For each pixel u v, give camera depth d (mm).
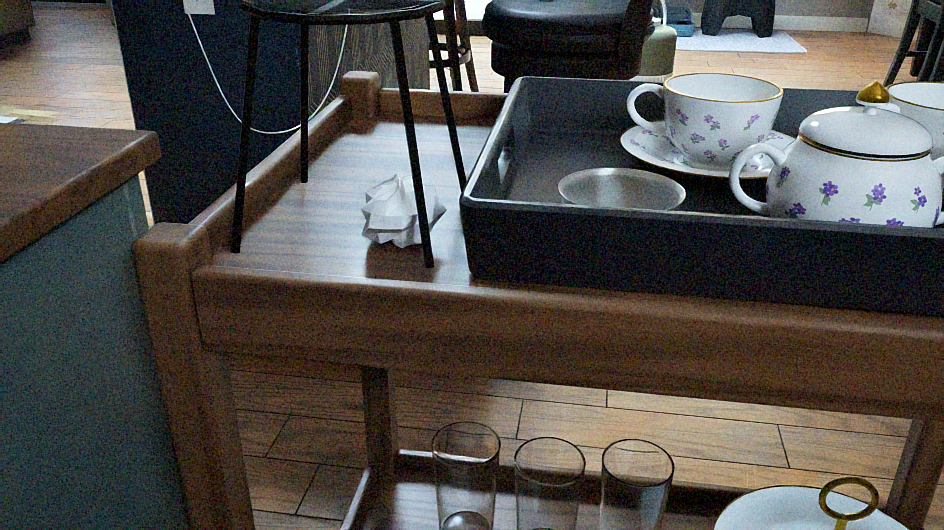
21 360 461
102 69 4116
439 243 544
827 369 414
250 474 1417
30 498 478
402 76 469
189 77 1854
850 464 1444
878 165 451
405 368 458
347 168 675
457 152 599
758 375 423
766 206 506
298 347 464
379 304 441
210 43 1809
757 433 1522
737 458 1458
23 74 4018
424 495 991
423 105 810
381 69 2426
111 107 3492
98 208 522
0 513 454
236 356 1752
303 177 634
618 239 463
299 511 1337
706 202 589
